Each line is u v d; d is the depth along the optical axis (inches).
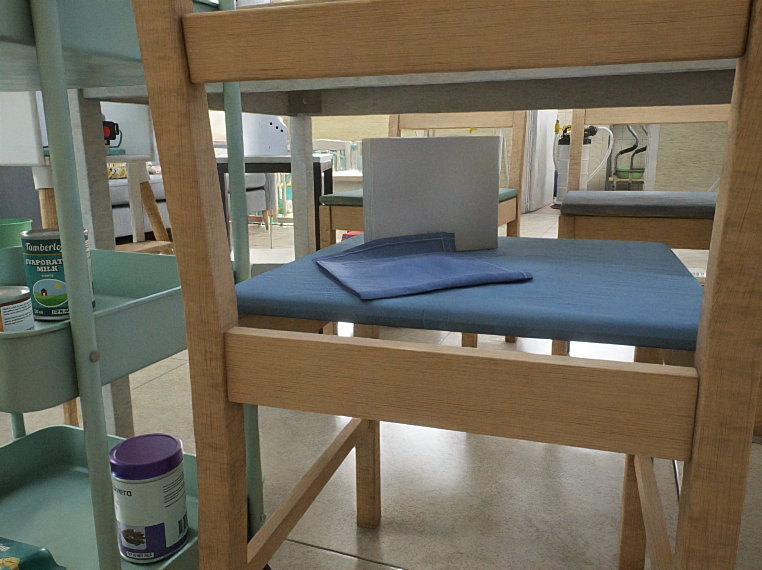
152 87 17.31
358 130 221.31
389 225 25.77
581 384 16.54
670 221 47.93
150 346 23.54
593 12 13.70
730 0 12.89
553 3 13.87
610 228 49.43
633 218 48.73
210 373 19.87
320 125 226.35
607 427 16.57
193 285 19.23
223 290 19.54
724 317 14.80
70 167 18.87
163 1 16.35
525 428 17.28
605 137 264.75
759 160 13.48
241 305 20.59
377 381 18.37
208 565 21.21
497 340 73.29
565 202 50.83
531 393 17.01
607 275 22.25
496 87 53.75
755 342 14.78
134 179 57.49
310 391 19.15
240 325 21.22
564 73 26.31
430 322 18.70
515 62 14.52
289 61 16.15
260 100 54.40
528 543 36.12
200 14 16.48
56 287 29.42
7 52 19.66
